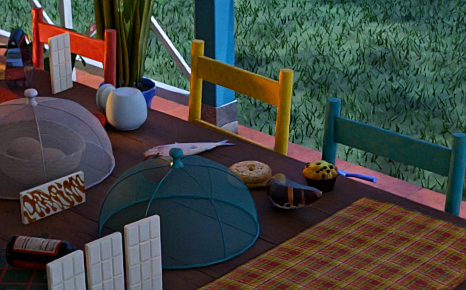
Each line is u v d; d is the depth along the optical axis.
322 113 5.001
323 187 2.475
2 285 2.116
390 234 2.256
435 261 2.150
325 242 2.230
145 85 4.811
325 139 2.627
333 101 2.589
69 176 2.409
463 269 2.127
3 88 3.073
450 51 5.793
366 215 2.337
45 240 2.150
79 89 3.127
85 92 3.104
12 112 2.533
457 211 2.440
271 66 5.570
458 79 5.449
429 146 2.442
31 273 2.157
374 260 2.156
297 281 2.085
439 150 2.427
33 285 2.114
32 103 2.558
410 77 5.470
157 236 2.042
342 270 2.122
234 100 4.737
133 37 4.627
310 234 2.270
